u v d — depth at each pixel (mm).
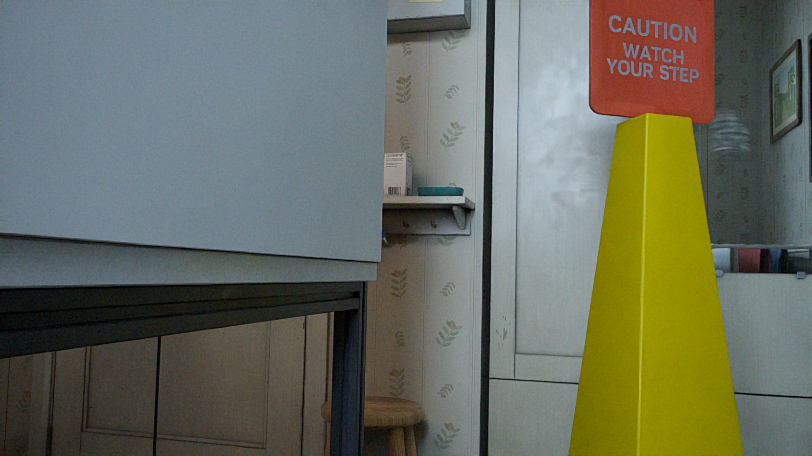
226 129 561
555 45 1816
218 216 550
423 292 1832
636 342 1101
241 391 1961
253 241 609
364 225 924
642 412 1073
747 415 1636
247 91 596
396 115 1884
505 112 1830
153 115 465
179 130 495
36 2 364
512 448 1768
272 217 647
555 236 1784
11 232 349
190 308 556
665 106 1225
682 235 1144
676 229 1142
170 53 484
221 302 604
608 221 1227
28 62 359
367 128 934
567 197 1782
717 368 1124
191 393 2000
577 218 1773
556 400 1748
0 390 2152
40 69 367
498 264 1808
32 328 389
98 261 422
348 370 956
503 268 1804
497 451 1777
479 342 1786
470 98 1835
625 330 1134
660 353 1098
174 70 489
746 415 1636
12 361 2148
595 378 1198
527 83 1828
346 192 852
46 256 380
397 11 1791
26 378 2131
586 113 1784
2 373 2154
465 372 1790
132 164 443
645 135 1157
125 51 436
